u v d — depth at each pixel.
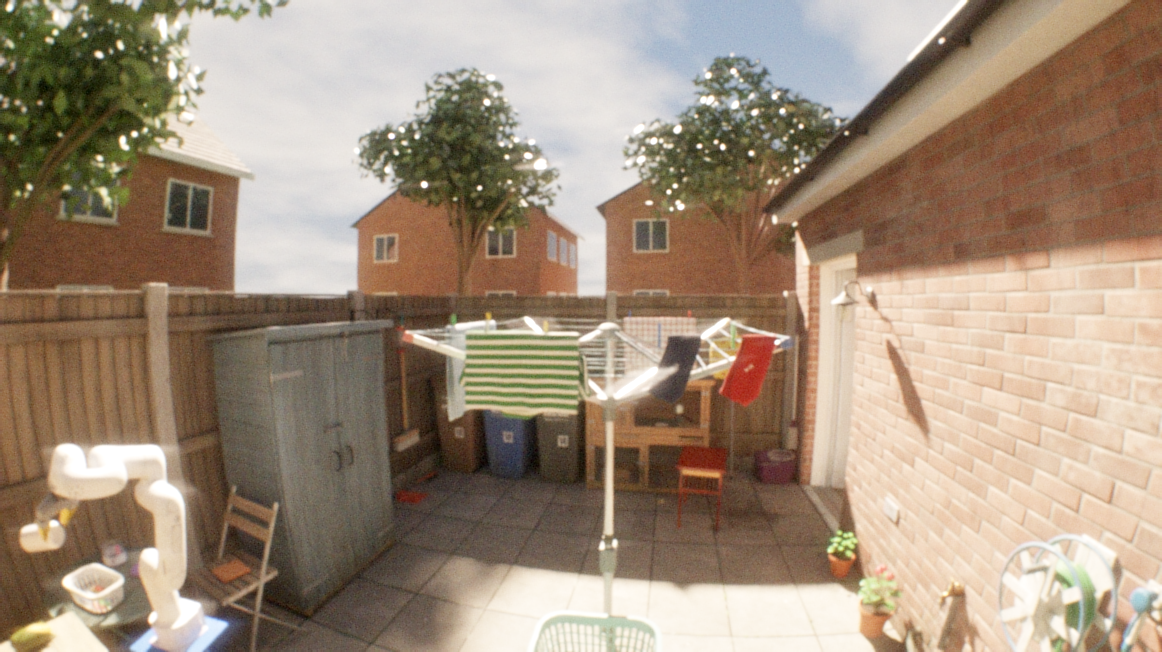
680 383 1.193
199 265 7.756
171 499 0.723
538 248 15.089
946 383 1.568
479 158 7.675
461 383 1.348
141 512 1.339
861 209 2.432
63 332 1.041
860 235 2.458
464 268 8.627
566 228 17.595
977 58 1.002
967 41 1.025
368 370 2.449
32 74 1.835
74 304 1.113
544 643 1.669
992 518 1.163
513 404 1.274
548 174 7.612
